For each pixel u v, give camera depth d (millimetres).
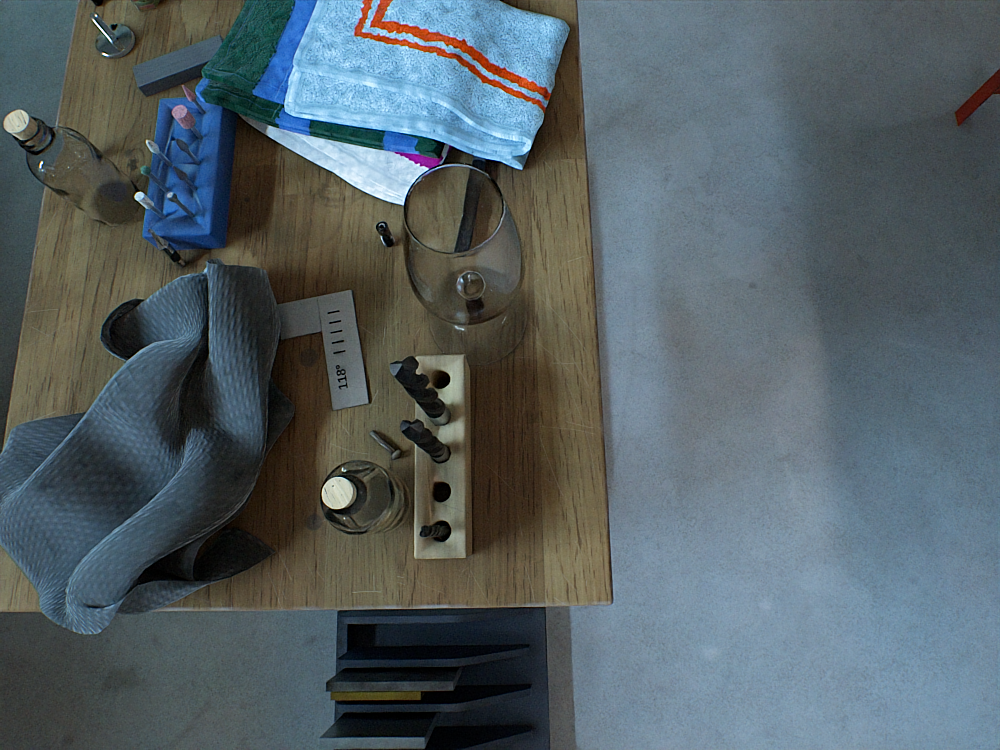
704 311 1328
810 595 1191
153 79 480
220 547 405
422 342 436
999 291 1314
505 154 449
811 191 1382
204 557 404
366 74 441
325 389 431
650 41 1485
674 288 1342
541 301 440
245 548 404
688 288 1341
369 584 400
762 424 1269
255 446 403
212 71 457
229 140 468
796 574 1201
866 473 1239
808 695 1151
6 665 1215
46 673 1209
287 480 418
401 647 1138
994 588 1180
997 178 1373
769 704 1150
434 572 401
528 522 406
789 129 1419
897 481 1233
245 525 412
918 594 1184
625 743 1145
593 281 442
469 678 1134
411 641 1152
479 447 418
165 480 408
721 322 1321
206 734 1174
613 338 1322
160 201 442
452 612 1076
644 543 1225
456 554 366
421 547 368
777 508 1230
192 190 443
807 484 1238
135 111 488
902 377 1280
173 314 413
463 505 372
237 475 391
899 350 1293
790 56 1463
